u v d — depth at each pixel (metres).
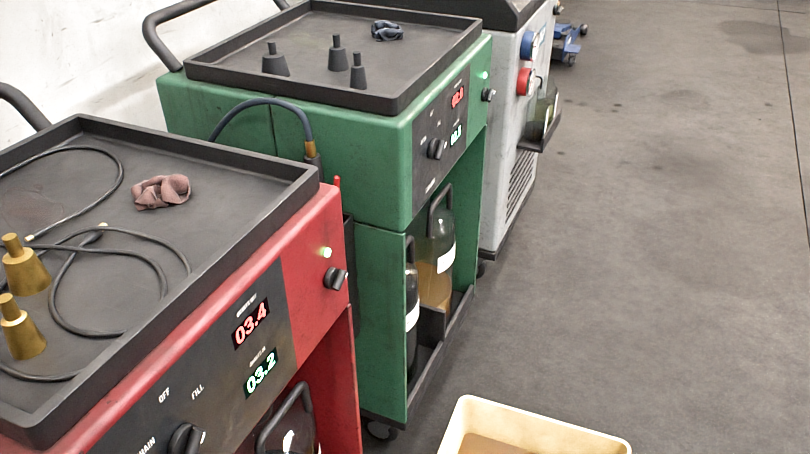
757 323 1.949
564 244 2.289
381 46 1.313
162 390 0.613
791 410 1.679
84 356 0.606
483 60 1.367
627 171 2.713
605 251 2.253
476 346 1.879
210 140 1.159
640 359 1.831
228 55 1.273
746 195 2.549
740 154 2.828
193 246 0.749
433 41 1.336
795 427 1.635
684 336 1.906
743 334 1.910
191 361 0.645
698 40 4.070
